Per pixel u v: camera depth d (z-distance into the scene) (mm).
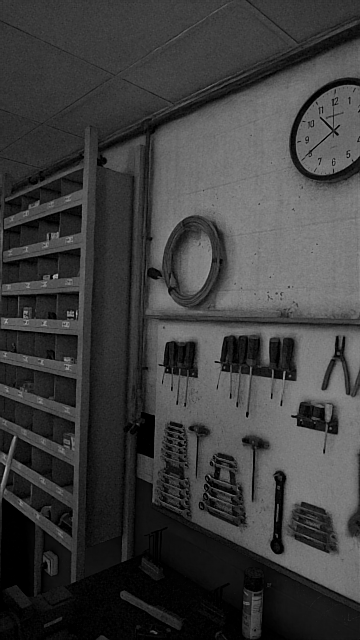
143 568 1801
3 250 2437
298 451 1389
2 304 2442
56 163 2628
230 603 1601
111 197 1922
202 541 1709
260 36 1400
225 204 1659
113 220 1933
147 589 1668
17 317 2504
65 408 1900
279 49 1464
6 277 2453
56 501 2012
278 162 1491
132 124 2071
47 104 1903
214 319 1554
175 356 1778
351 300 1297
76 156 2362
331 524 1303
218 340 1642
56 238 2032
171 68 1600
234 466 1574
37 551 2623
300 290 1421
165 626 1464
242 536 1541
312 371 1360
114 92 1787
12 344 2427
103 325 1912
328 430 1314
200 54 1509
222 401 1622
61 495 1914
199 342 1712
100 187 1882
